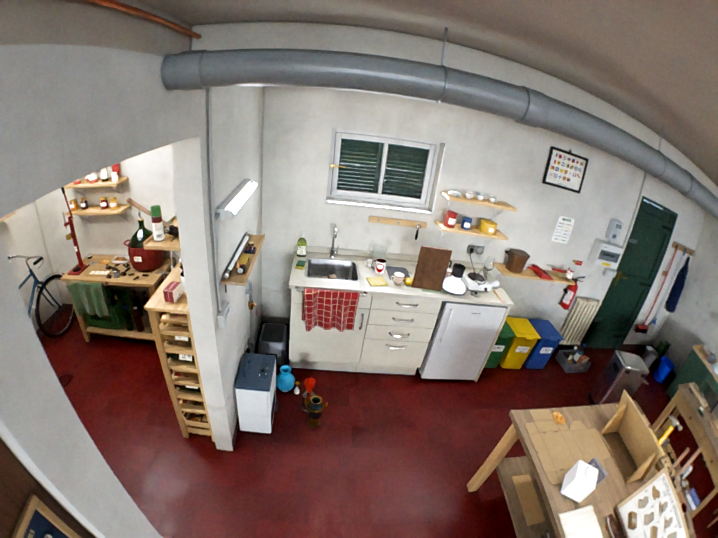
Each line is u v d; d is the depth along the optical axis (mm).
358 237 2847
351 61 746
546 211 2581
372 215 2734
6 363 392
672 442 2059
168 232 1531
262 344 2946
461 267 2467
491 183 2505
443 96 780
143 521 847
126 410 2422
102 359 2862
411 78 756
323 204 2704
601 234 2629
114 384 2629
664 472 874
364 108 2270
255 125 2118
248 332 2642
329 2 641
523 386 2905
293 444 2335
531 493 1640
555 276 2790
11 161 356
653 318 3128
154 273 2747
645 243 2625
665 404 2535
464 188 2551
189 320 1698
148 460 2087
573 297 2914
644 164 778
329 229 2820
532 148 2299
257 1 647
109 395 2521
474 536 1733
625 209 2447
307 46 894
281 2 657
